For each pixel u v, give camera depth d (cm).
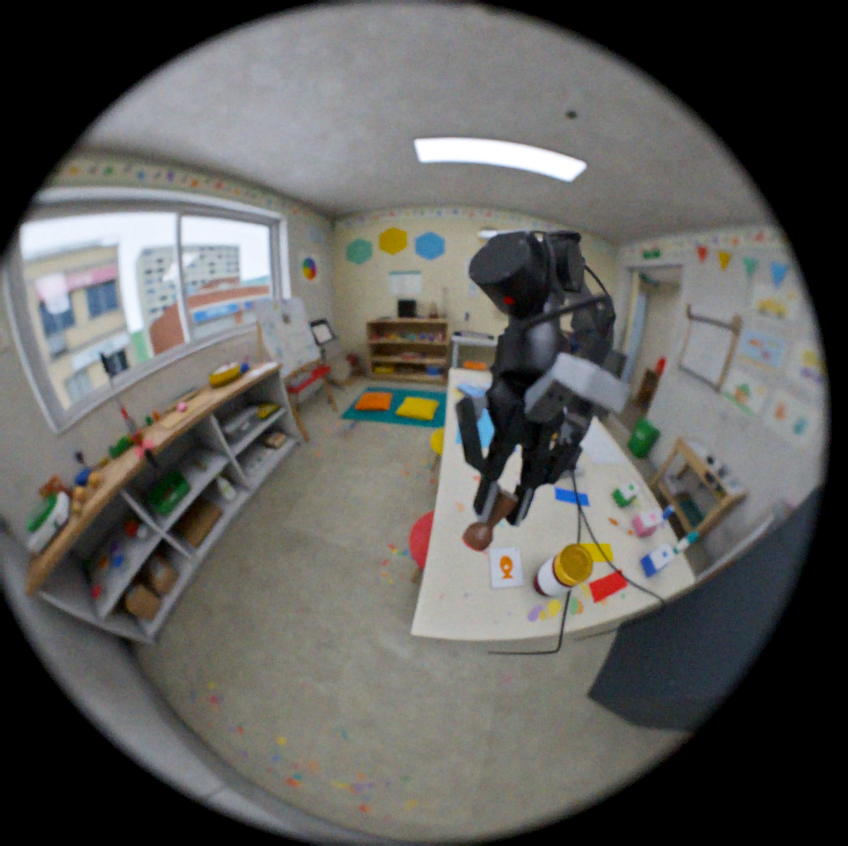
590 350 7.7
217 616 45.9
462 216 163.8
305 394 233.5
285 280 164.4
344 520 105.8
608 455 53.6
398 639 53.8
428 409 191.5
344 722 20.3
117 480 28.1
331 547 91.2
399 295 240.5
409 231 189.2
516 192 101.2
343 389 252.1
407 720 22.5
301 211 136.8
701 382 48.4
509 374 16.0
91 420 27.9
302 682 32.5
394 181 112.5
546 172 56.1
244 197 72.1
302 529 98.7
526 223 145.8
